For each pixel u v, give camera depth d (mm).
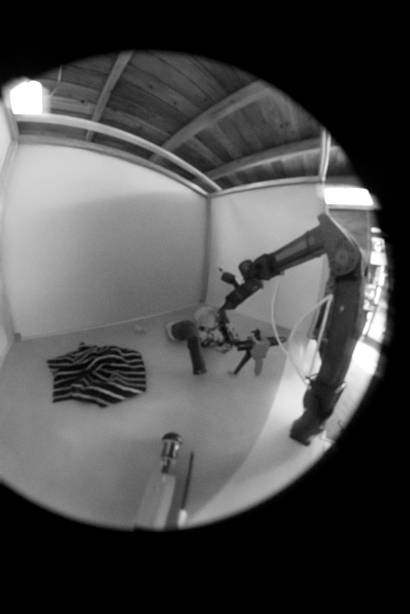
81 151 413
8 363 292
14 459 70
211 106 387
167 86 291
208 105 385
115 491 76
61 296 535
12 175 291
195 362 347
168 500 57
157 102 420
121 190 575
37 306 480
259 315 732
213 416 216
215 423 197
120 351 426
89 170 466
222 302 972
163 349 491
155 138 786
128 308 737
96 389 272
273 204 549
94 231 558
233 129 531
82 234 533
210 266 1033
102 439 168
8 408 160
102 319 664
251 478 66
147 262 746
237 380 310
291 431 110
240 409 216
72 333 557
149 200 670
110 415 226
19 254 401
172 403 265
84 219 521
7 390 203
